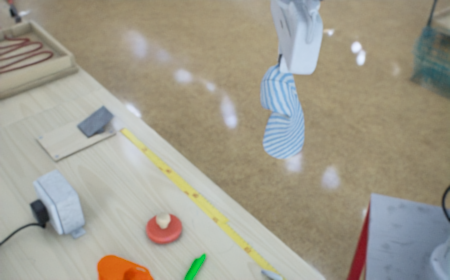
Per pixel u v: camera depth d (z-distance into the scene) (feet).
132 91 9.841
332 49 11.308
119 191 3.482
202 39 11.584
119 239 3.150
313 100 9.696
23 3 12.976
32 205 3.069
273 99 2.458
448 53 11.248
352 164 8.249
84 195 3.447
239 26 12.137
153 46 11.285
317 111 9.410
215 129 8.928
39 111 4.207
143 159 3.750
